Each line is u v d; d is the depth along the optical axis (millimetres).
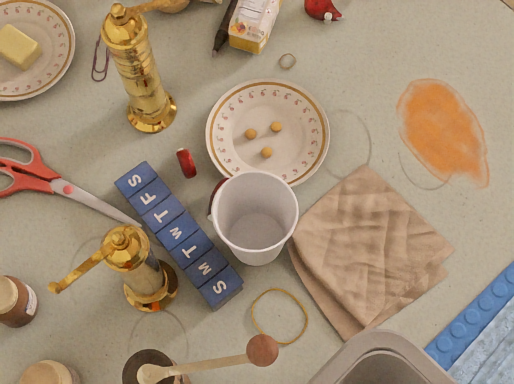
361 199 863
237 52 931
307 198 869
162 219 839
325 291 831
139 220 861
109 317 826
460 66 922
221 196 765
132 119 895
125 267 666
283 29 941
